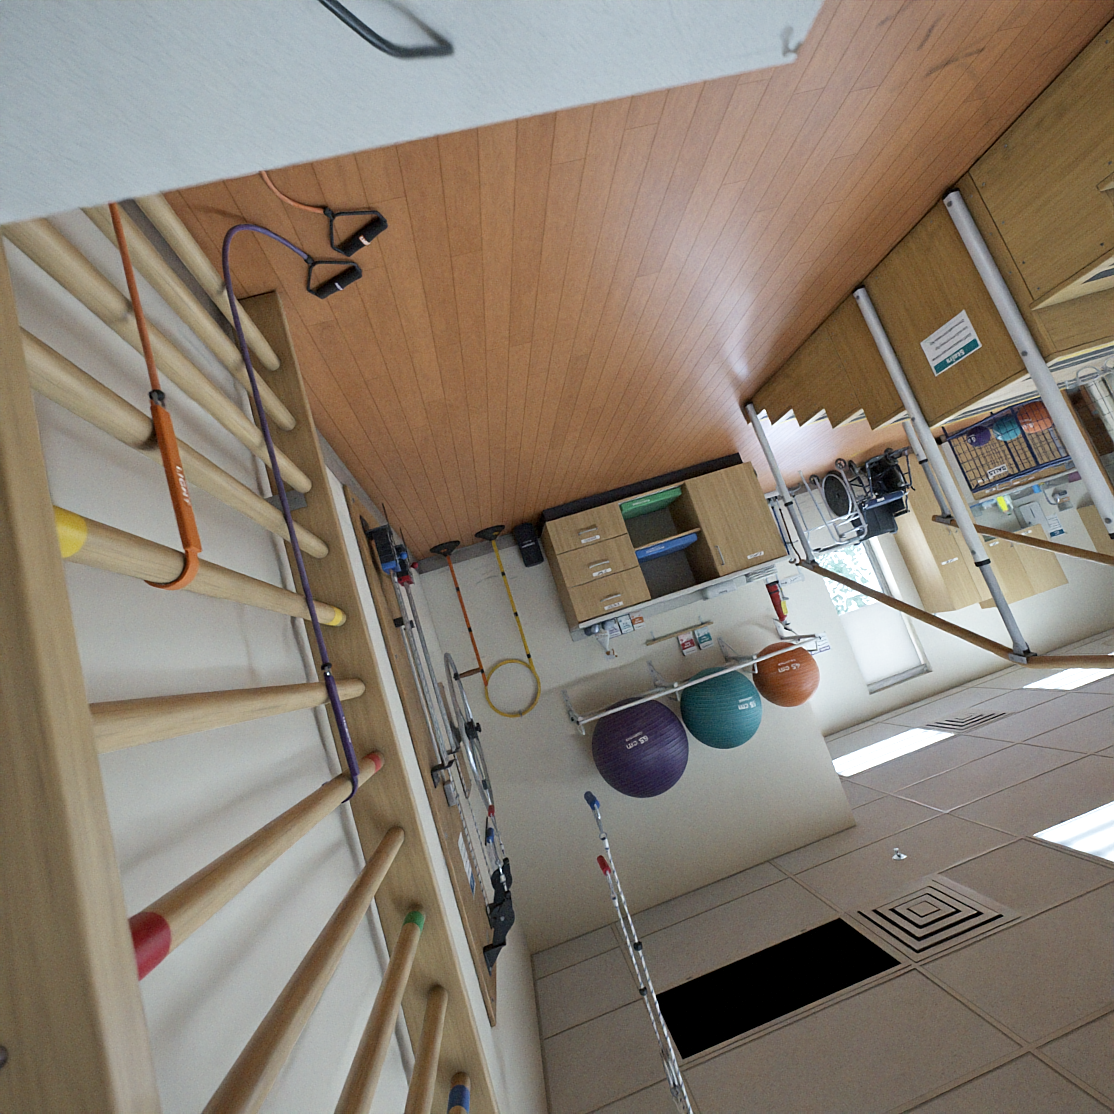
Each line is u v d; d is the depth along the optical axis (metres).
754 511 4.263
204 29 0.125
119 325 0.619
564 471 3.447
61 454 0.605
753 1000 2.904
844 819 4.391
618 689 4.459
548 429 2.703
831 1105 2.223
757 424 3.192
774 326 2.381
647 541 4.673
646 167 1.309
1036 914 2.855
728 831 4.315
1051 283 1.596
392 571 2.315
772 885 3.929
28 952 0.283
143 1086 0.294
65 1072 0.275
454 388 2.032
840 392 2.519
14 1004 0.279
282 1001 0.532
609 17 0.149
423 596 4.307
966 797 4.249
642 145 1.244
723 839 4.302
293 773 0.954
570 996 3.439
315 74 0.140
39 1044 0.276
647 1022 3.003
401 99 0.153
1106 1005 2.253
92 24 0.118
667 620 4.588
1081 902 2.843
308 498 1.224
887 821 4.282
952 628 2.252
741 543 4.208
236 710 0.585
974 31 1.232
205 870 0.473
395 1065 1.008
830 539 7.283
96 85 0.128
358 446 2.232
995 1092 2.065
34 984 0.281
